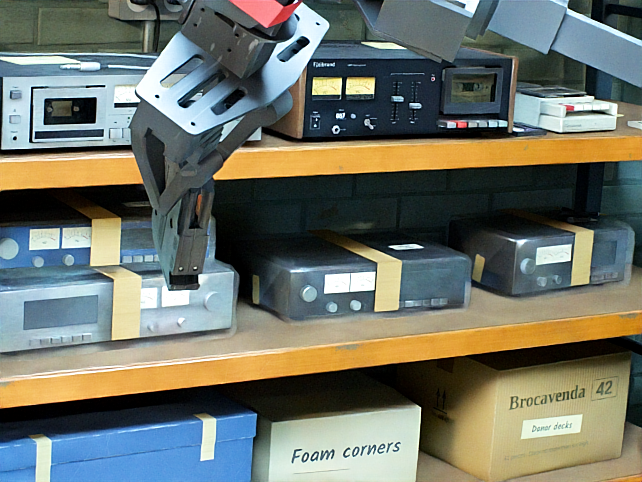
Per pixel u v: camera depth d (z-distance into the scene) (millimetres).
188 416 2859
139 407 2888
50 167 2526
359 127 2825
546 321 3094
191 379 2727
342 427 3065
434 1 865
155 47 2966
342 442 3072
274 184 3323
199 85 954
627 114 3392
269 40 944
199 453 2854
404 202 3492
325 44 2982
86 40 3058
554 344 3109
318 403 3110
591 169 3630
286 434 3015
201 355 2750
